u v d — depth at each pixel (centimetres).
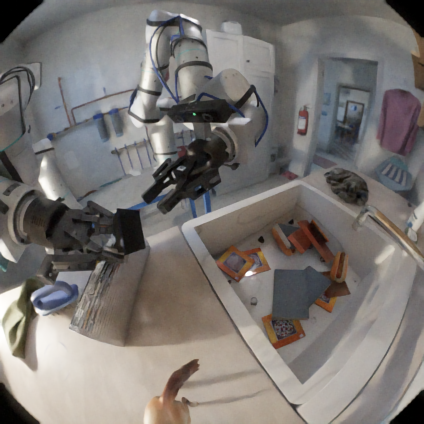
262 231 67.0
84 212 20.9
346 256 47.6
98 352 18.8
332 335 24.9
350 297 38.8
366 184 57.8
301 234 54.8
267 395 13.8
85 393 10.9
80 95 100.9
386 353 12.2
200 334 23.6
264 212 59.8
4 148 9.4
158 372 17.7
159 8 73.7
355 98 442.6
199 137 26.3
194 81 33.5
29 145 15.1
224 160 29.0
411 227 30.9
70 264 14.0
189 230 45.3
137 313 26.6
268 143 200.9
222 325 24.8
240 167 203.7
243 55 115.2
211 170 23.6
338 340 20.1
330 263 51.5
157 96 51.4
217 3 83.4
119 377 15.8
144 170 179.9
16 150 12.0
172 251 39.6
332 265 47.4
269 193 57.4
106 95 111.3
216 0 77.1
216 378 17.1
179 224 180.9
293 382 14.6
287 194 61.2
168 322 25.4
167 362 19.3
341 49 89.2
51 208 14.6
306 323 36.5
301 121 191.2
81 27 50.9
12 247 10.8
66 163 130.7
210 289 30.9
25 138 13.3
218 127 28.6
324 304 39.1
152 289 31.2
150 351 20.7
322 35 94.2
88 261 15.3
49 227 14.1
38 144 39.2
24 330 15.1
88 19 47.9
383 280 24.0
